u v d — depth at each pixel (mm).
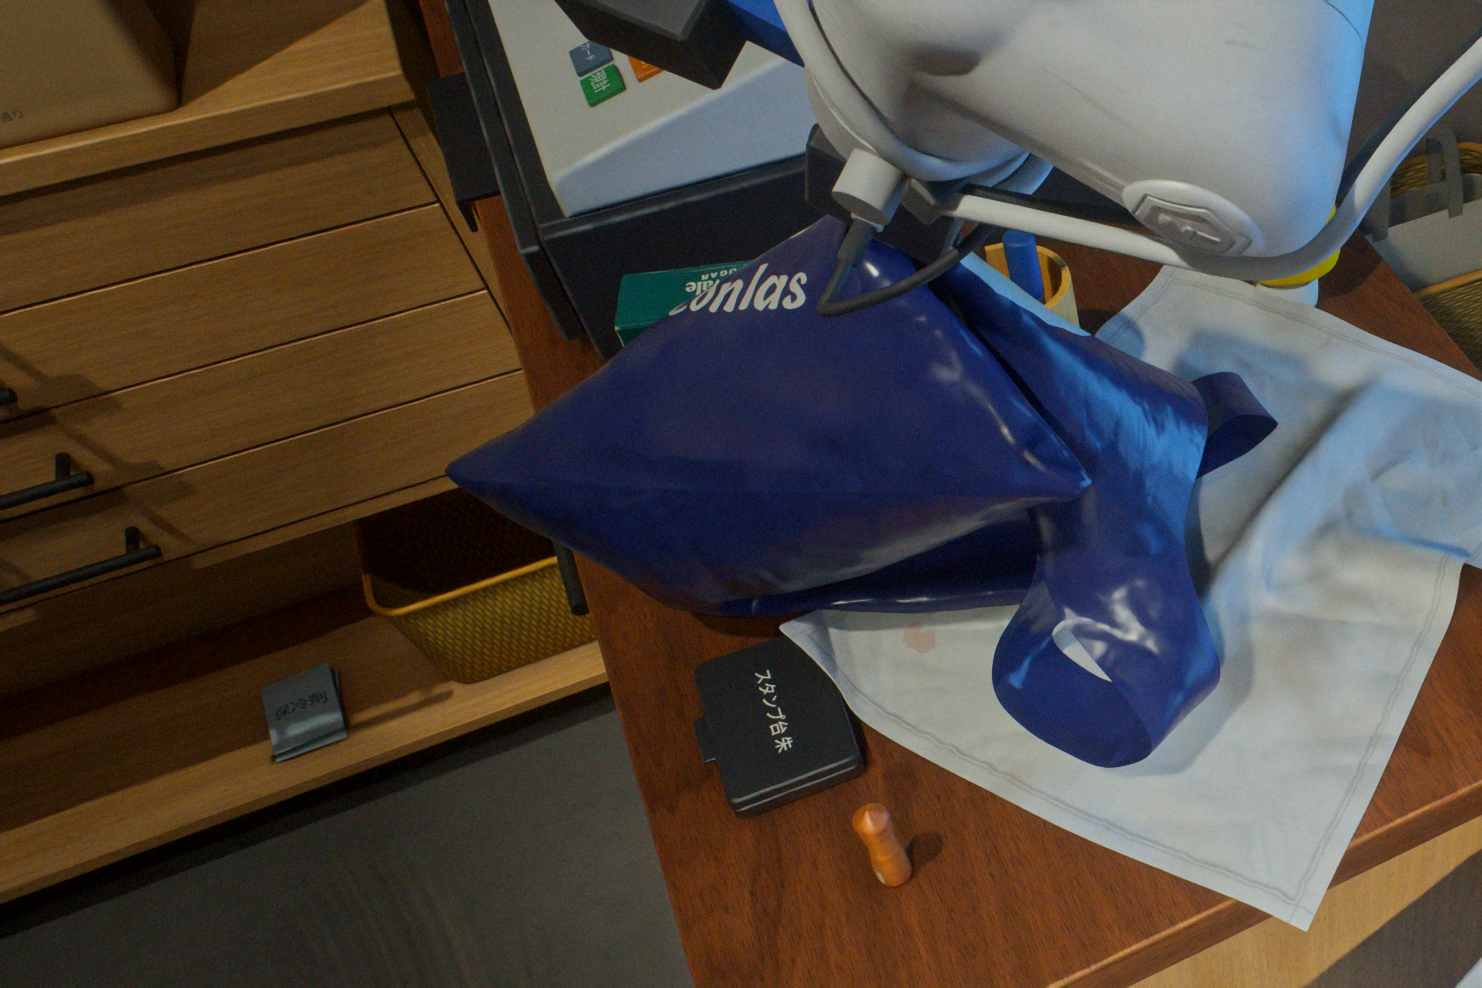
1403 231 2067
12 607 1360
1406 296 979
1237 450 881
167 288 1241
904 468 639
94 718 1700
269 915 1648
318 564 1793
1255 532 814
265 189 1226
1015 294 654
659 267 879
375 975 1609
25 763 1660
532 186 862
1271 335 948
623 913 1664
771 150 874
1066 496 638
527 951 1632
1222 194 399
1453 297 2060
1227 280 966
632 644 780
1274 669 783
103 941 1623
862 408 629
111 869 1677
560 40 893
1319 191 408
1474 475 877
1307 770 744
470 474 677
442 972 1614
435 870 1690
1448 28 2104
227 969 1608
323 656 1765
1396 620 806
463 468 679
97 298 1220
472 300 1376
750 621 792
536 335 927
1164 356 933
